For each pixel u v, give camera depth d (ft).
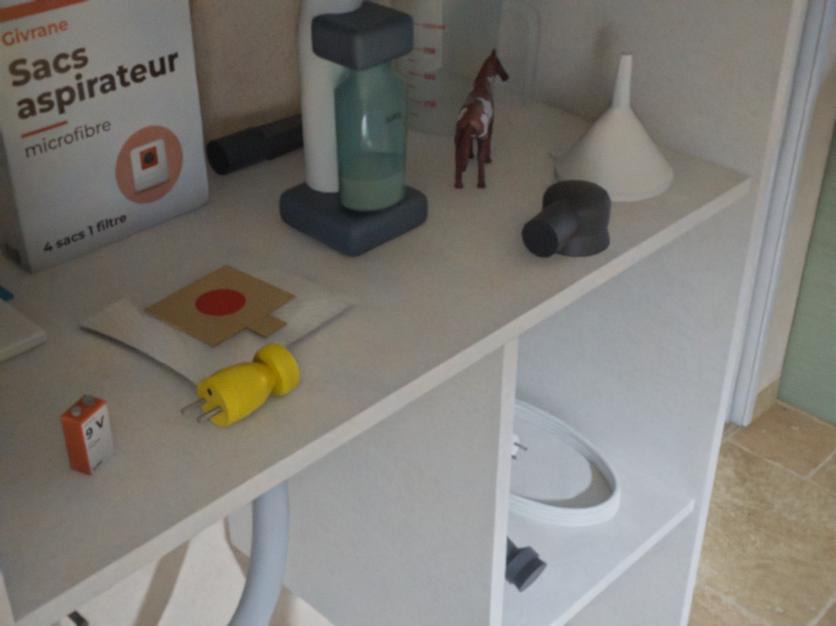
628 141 3.616
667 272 4.167
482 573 3.553
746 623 7.067
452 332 2.998
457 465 3.423
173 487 2.495
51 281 3.204
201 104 3.838
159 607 4.661
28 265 3.211
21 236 3.161
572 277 3.231
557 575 4.173
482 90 3.664
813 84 7.200
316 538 4.220
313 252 3.343
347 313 3.073
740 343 8.313
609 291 4.402
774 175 7.588
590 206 3.267
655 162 3.657
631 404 4.556
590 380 4.666
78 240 3.288
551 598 4.080
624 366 4.502
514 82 4.327
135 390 2.785
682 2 3.692
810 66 7.150
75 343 2.951
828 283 8.240
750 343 8.301
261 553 3.891
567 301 3.211
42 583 2.261
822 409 8.701
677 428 4.433
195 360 2.839
